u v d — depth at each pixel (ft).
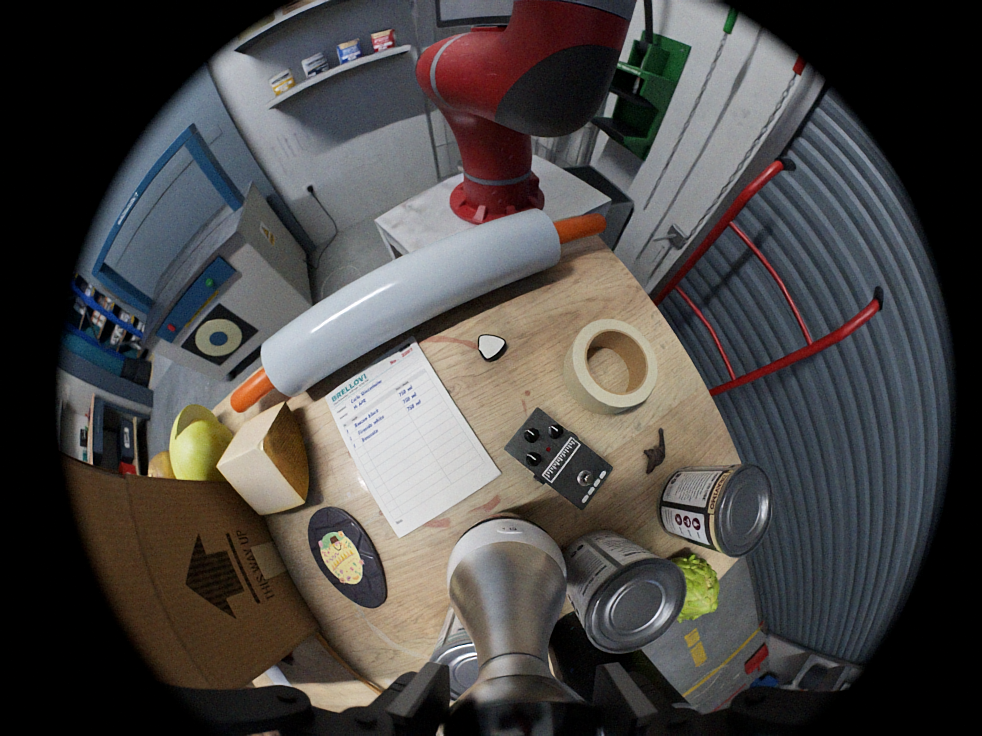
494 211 1.552
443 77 0.510
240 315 2.993
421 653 0.819
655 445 1.064
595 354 1.151
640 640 0.539
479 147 1.102
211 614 0.322
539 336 1.162
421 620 0.866
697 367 3.565
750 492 0.657
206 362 3.038
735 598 3.219
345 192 4.046
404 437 1.033
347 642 0.800
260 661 0.366
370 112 2.659
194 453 0.674
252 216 2.261
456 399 1.089
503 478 1.023
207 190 1.682
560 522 0.987
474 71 0.448
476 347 1.140
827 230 0.882
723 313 2.705
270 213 2.873
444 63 0.451
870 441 0.987
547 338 1.161
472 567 0.505
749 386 2.742
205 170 1.024
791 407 2.141
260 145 1.889
